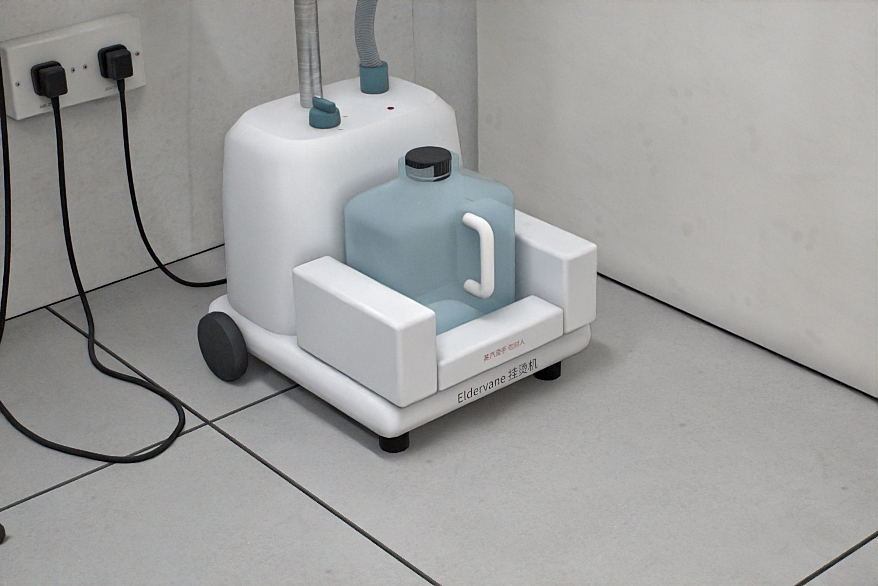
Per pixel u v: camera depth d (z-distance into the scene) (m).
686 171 1.805
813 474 1.579
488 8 1.983
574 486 1.570
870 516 1.512
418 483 1.581
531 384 1.751
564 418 1.685
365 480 1.588
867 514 1.515
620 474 1.587
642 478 1.579
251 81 2.040
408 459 1.621
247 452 1.645
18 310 1.926
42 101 1.814
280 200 1.645
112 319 1.914
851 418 1.671
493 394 1.734
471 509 1.538
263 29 2.025
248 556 1.478
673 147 1.809
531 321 1.651
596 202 1.940
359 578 1.444
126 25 1.853
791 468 1.589
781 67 1.651
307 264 1.647
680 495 1.551
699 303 1.855
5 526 1.530
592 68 1.872
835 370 1.723
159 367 1.805
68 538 1.510
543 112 1.964
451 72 2.157
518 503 1.546
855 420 1.668
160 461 1.628
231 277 1.754
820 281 1.701
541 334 1.664
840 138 1.620
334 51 2.113
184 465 1.620
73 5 1.837
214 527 1.521
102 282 1.993
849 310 1.682
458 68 2.142
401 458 1.623
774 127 1.684
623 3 1.799
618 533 1.497
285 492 1.572
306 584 1.438
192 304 1.944
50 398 1.748
